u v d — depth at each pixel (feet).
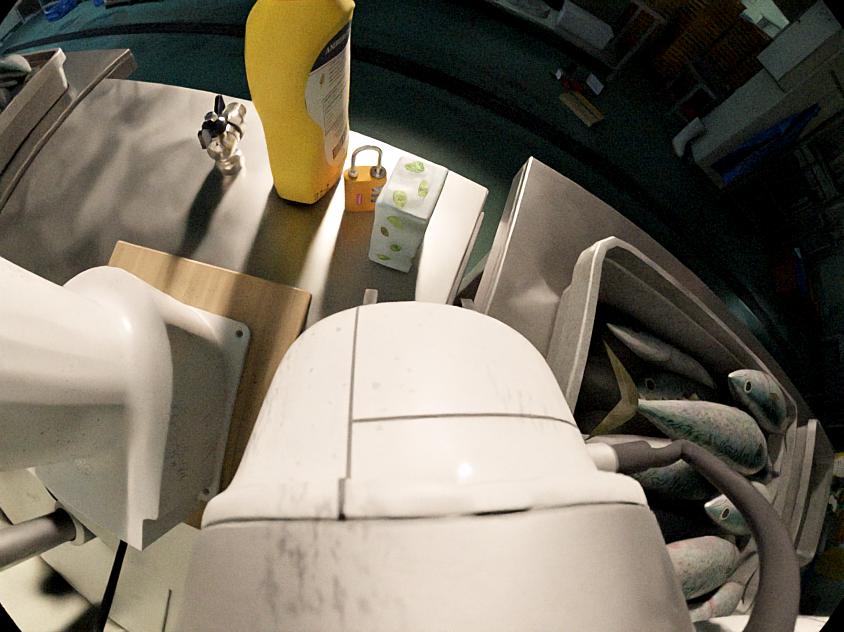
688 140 6.418
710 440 0.539
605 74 6.750
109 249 0.619
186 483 0.406
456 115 4.673
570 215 0.959
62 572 0.465
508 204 1.033
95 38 3.649
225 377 0.579
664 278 0.676
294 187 0.683
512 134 4.836
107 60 0.749
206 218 0.709
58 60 0.481
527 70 5.644
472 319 0.224
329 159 0.688
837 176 2.850
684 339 0.829
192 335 0.477
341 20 0.376
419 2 5.786
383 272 0.776
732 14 4.028
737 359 0.797
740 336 1.104
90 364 0.250
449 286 0.803
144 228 0.660
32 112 0.514
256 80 0.386
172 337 0.396
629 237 1.011
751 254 6.607
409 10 5.547
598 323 0.819
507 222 0.949
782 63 2.336
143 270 0.605
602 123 5.735
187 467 0.412
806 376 6.755
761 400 0.613
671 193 5.758
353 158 0.612
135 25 4.009
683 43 6.475
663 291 0.723
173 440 0.365
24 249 0.515
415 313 0.216
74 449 0.219
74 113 0.655
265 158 0.785
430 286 0.793
